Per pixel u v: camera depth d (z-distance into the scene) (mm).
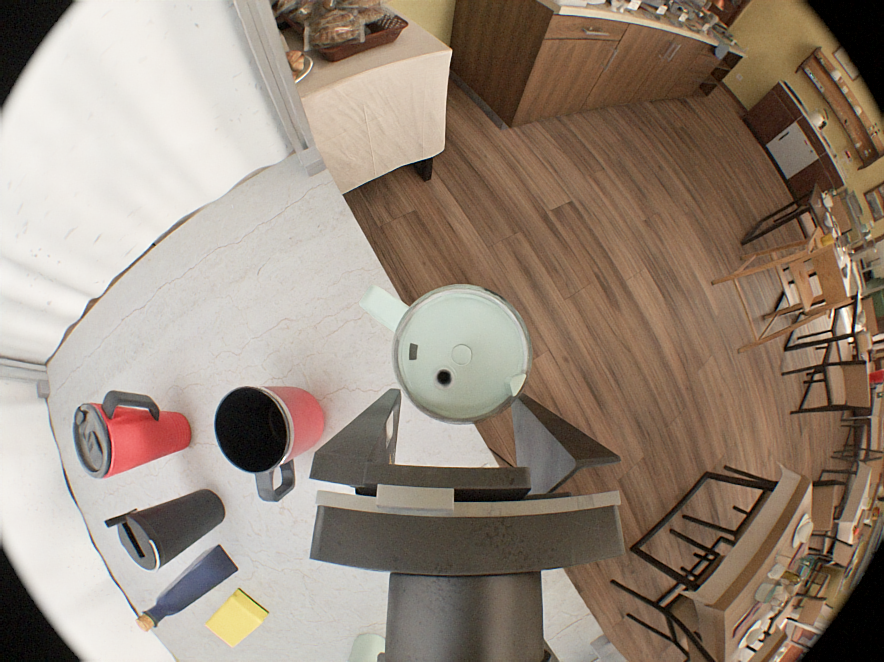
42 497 226
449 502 84
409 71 764
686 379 1396
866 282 2181
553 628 394
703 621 587
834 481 496
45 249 239
